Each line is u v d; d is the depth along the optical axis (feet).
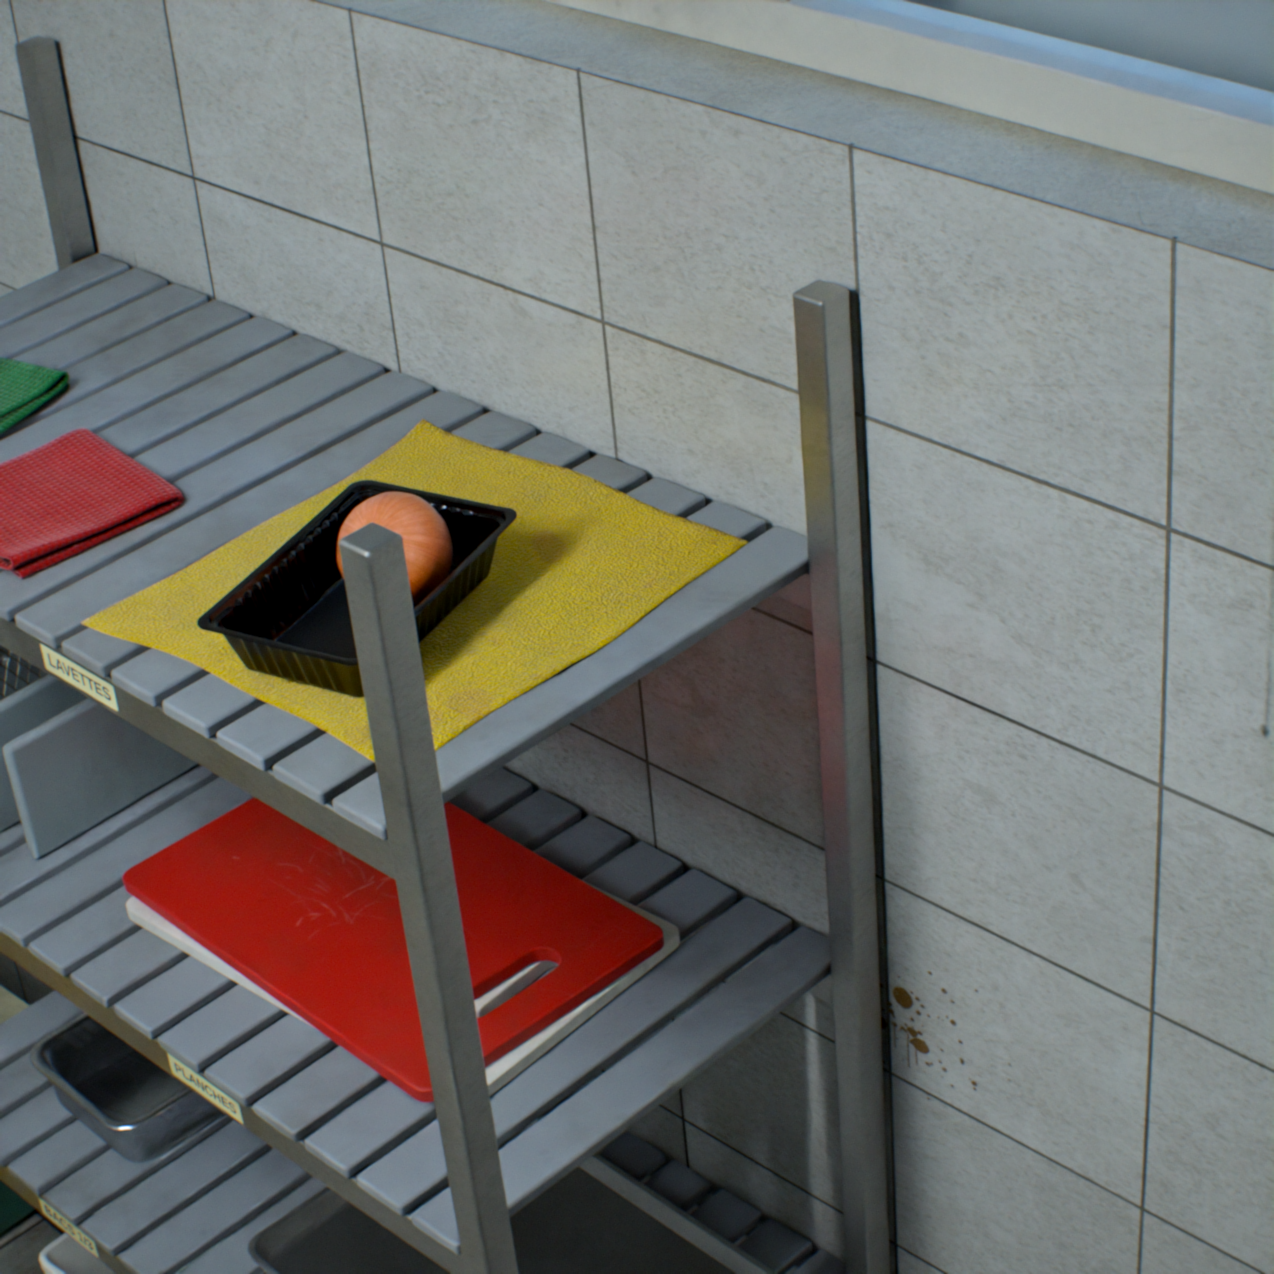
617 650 5.892
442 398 6.973
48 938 7.148
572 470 6.581
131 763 7.576
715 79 5.977
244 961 6.848
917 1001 6.787
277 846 7.256
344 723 5.730
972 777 6.240
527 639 5.955
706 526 6.300
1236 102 5.268
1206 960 5.941
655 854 7.253
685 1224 7.663
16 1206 10.367
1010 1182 6.852
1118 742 5.834
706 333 6.204
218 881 7.143
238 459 6.787
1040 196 5.299
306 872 7.147
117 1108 8.334
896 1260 7.404
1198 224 5.135
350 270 7.122
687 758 7.027
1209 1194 6.297
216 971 6.977
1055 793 6.057
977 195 5.404
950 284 5.574
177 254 7.718
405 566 5.059
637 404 6.507
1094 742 5.889
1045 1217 6.812
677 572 6.137
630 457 6.621
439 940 5.498
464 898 6.999
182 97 7.329
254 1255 7.664
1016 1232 6.933
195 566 6.343
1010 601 5.880
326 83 6.819
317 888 7.084
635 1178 7.922
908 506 5.979
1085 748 5.918
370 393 7.033
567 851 7.296
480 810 7.488
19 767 7.278
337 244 7.111
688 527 6.302
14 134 8.094
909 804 6.453
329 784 5.554
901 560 6.077
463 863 7.126
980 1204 6.992
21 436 7.005
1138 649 5.661
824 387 5.825
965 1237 7.111
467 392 6.991
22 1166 8.145
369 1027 6.591
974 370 5.638
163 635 6.092
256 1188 7.995
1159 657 5.627
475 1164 5.843
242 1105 6.609
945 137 5.591
